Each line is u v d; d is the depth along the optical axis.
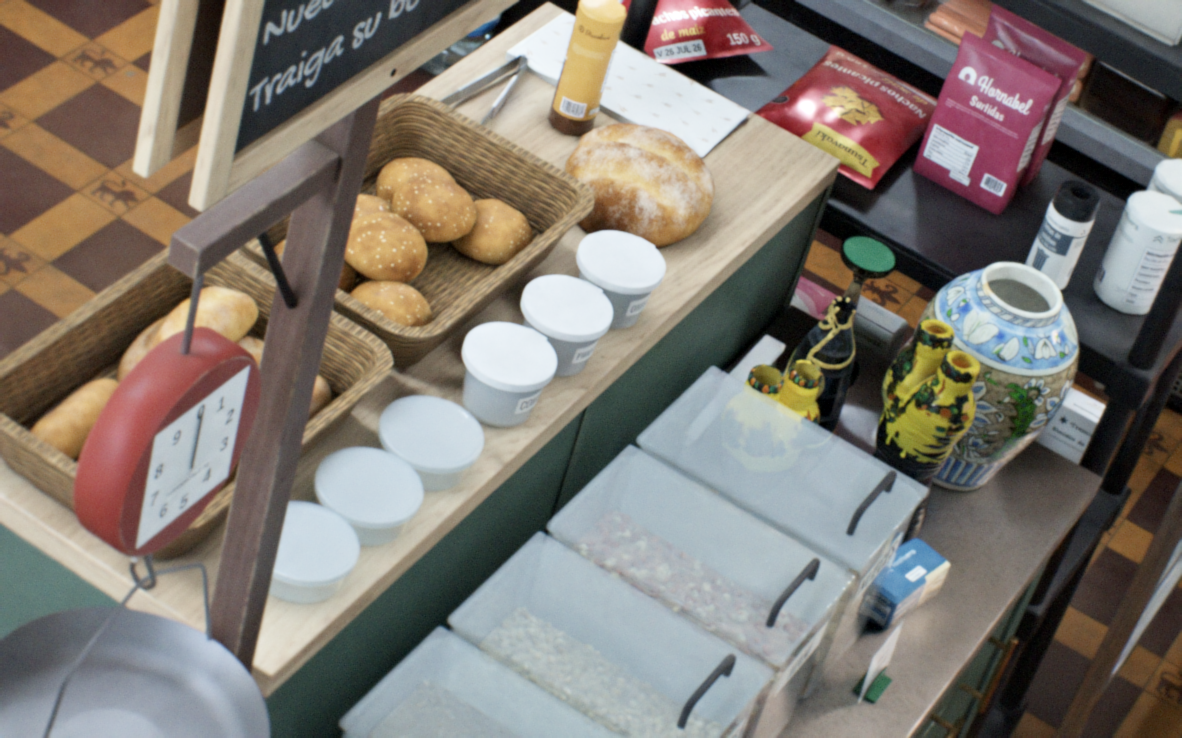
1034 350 3.430
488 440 3.043
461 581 3.103
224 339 2.246
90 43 5.346
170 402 2.165
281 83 2.049
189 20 1.972
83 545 2.743
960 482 3.576
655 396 3.452
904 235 3.746
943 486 3.591
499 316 3.223
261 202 2.166
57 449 2.789
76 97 5.193
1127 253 3.692
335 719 2.940
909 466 3.383
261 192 2.176
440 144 3.386
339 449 2.965
